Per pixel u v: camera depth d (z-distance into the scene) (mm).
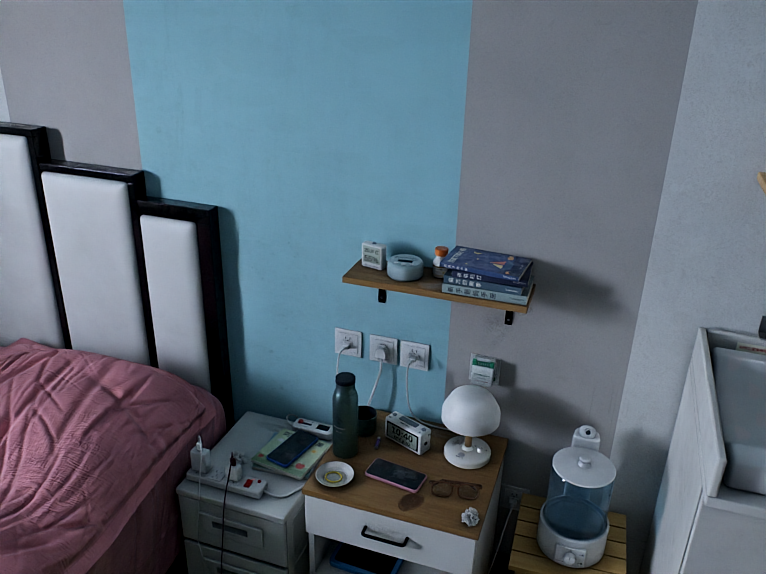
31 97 2100
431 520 1678
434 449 1929
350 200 1882
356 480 1802
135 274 2147
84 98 2038
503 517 2124
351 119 1792
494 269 1686
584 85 1577
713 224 1601
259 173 1942
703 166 1560
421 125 1738
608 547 1826
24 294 2321
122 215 2067
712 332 1659
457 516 1693
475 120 1689
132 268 2137
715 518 1304
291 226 1974
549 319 1825
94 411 1844
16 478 1688
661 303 1711
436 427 2014
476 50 1625
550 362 1872
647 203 1631
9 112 2150
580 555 1722
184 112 1945
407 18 1649
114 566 1722
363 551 1961
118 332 2250
